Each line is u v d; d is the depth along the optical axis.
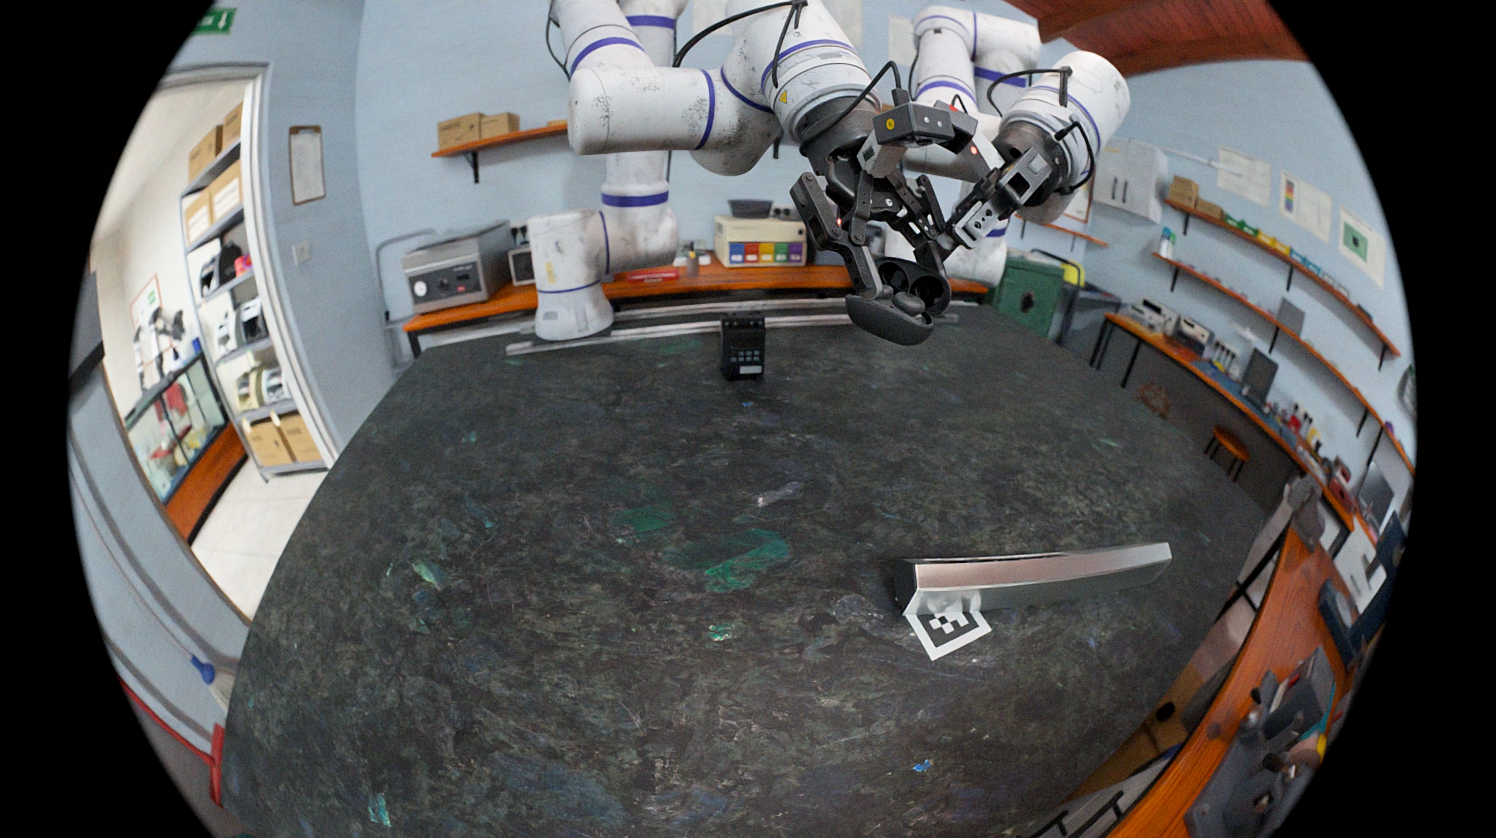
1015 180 0.237
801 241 1.567
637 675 0.326
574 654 0.336
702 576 0.426
